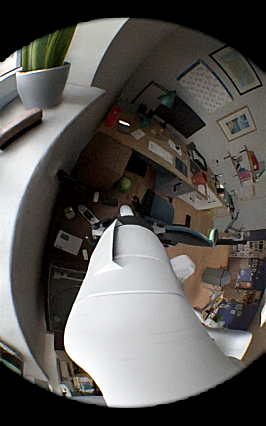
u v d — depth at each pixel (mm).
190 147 1199
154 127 984
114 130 726
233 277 3033
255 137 556
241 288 2453
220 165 1423
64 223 514
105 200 589
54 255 463
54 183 340
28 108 100
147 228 111
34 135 125
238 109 411
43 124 133
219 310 2865
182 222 2034
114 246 72
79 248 515
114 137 718
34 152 127
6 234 96
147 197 863
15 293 87
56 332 259
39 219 340
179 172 1024
